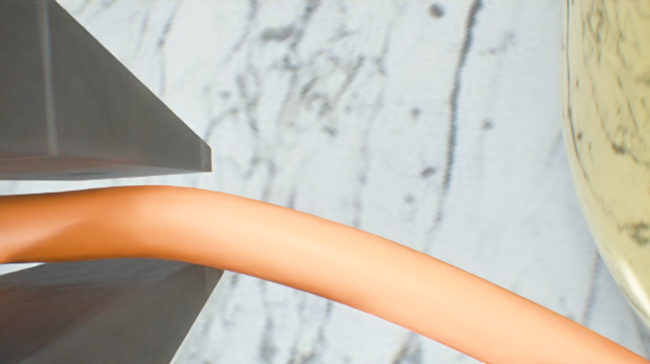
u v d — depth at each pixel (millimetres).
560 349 98
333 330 413
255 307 419
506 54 448
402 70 449
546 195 426
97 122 96
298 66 453
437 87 445
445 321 98
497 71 446
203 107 449
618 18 302
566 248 418
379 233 425
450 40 452
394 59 451
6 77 87
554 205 424
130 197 102
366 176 434
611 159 331
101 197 103
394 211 428
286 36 458
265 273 100
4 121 86
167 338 102
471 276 99
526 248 419
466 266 418
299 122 444
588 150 343
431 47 451
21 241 105
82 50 94
